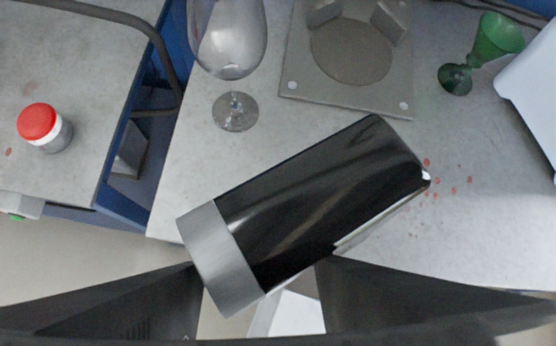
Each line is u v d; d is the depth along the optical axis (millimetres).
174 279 88
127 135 888
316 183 113
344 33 518
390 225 432
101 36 528
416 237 430
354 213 111
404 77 505
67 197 436
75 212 969
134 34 535
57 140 433
